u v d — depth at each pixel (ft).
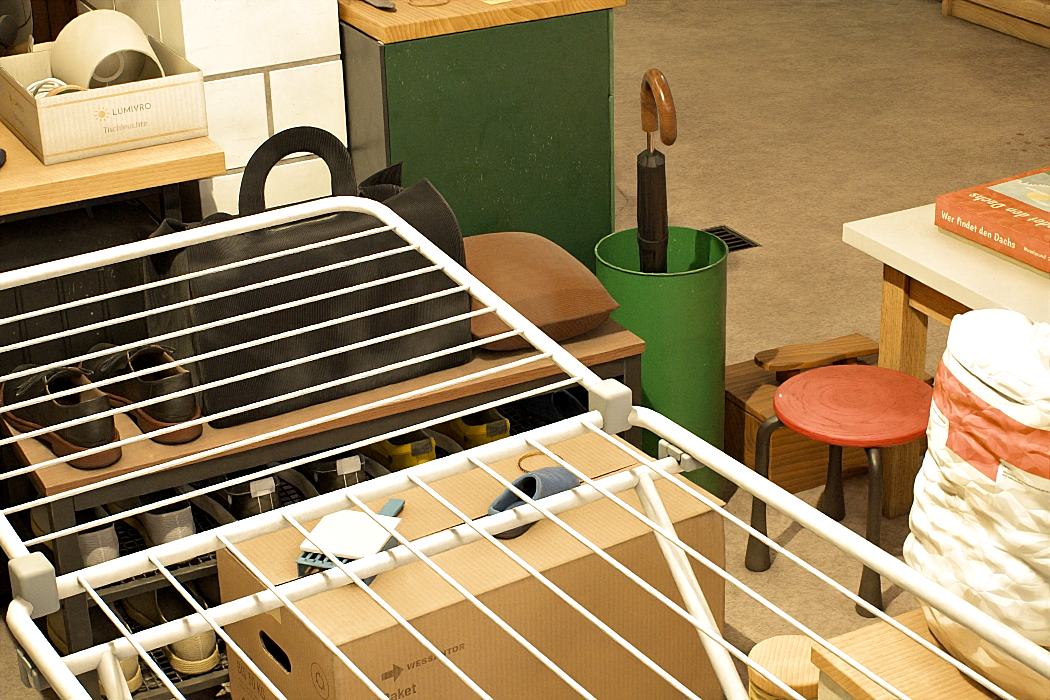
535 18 9.850
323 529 8.146
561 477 8.516
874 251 9.864
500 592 7.932
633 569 8.318
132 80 9.994
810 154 16.135
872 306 13.197
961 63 18.471
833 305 13.230
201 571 8.752
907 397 9.740
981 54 18.737
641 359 10.068
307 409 8.823
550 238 10.377
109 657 4.300
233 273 8.484
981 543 5.289
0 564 9.776
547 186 10.250
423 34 9.589
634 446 9.630
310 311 8.671
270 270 8.549
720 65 18.601
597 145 10.304
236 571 8.230
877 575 9.574
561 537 8.269
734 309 13.212
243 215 8.735
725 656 4.888
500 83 9.895
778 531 10.449
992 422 5.191
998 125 16.719
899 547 10.258
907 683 5.552
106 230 9.434
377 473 9.415
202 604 9.206
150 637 4.355
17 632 4.274
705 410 10.250
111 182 9.015
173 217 9.357
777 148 16.298
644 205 9.585
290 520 4.683
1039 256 9.310
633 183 15.591
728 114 17.186
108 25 9.586
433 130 9.812
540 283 9.264
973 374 5.261
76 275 9.394
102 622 9.321
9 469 9.154
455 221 9.011
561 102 10.104
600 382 5.202
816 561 10.152
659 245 9.748
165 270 8.915
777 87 17.896
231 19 9.610
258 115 9.862
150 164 9.074
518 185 10.164
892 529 10.434
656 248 9.756
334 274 8.675
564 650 8.249
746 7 20.576
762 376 11.074
